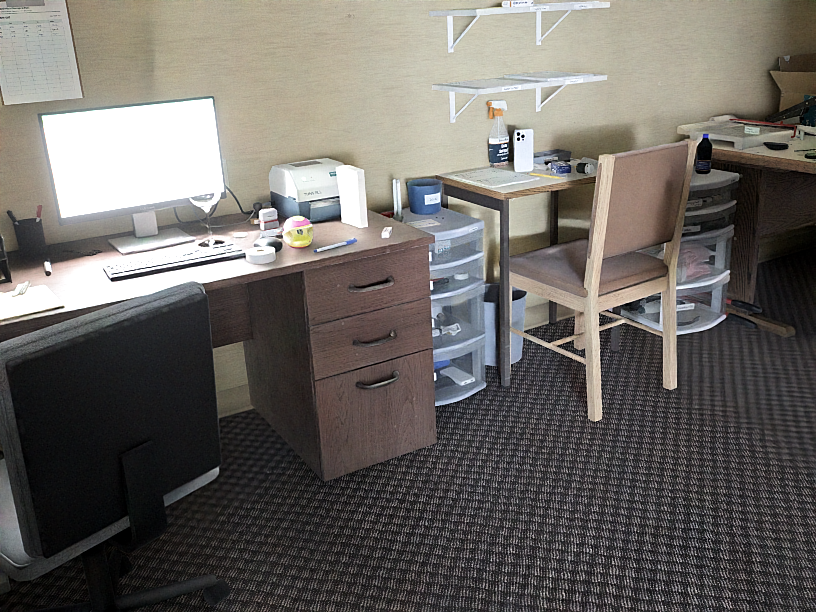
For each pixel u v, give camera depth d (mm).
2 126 2382
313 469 2552
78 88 2450
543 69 3317
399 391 2544
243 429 2897
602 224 2605
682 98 3764
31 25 2341
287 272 2212
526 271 2934
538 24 3237
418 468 2599
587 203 3642
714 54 3792
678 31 3637
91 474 1490
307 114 2853
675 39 3641
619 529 2254
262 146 2801
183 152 2455
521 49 3236
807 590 1991
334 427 2456
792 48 4059
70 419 1425
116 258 2350
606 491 2429
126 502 1565
